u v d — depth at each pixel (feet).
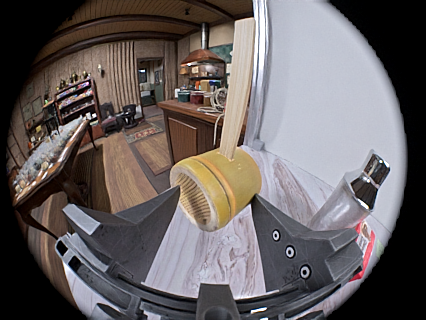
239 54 0.173
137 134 8.452
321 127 0.660
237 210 0.266
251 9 2.928
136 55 7.494
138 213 0.170
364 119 0.306
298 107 0.753
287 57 0.591
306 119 0.741
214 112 1.845
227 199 0.230
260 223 0.235
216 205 0.218
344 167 0.568
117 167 5.143
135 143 7.193
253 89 0.898
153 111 14.713
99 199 3.447
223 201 0.225
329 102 0.522
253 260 0.393
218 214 0.220
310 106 0.667
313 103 0.636
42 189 0.876
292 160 0.985
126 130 9.288
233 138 0.262
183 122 2.662
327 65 0.380
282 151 1.037
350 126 0.439
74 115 5.946
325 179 0.751
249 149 1.185
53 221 1.684
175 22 4.781
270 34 0.547
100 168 4.978
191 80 10.429
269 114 0.988
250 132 1.151
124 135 8.430
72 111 5.618
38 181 0.768
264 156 1.088
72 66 3.452
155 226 0.196
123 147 6.787
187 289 0.285
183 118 2.536
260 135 1.157
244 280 0.315
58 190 1.312
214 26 5.744
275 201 0.670
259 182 0.305
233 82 0.212
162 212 0.222
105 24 2.207
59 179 1.319
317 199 0.629
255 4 0.343
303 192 0.704
